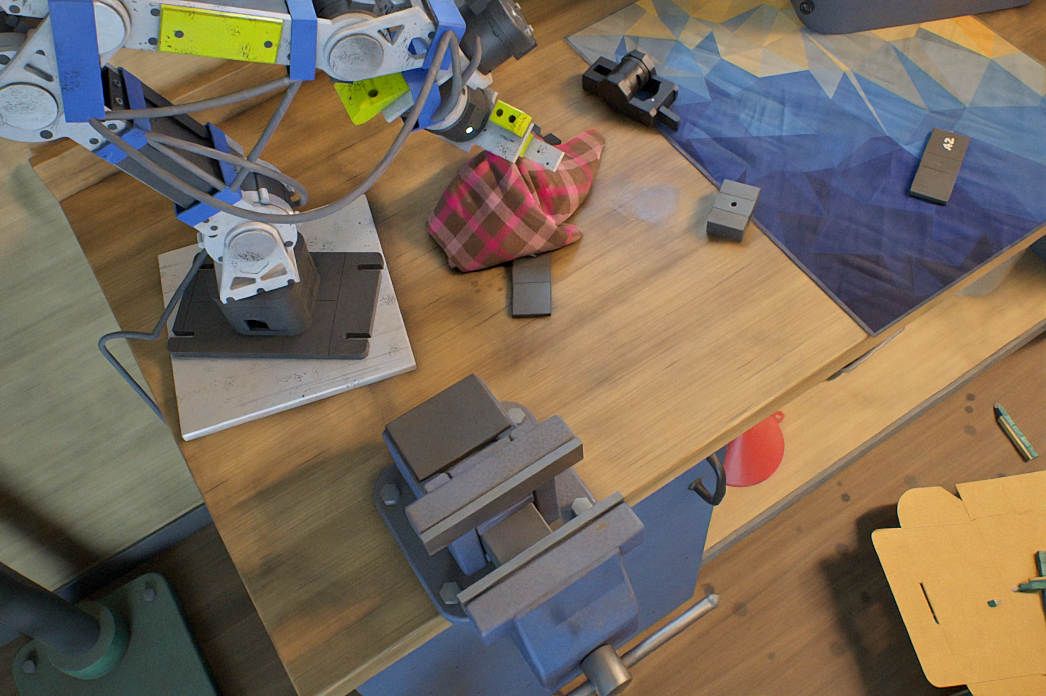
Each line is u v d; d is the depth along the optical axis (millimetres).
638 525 681
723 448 1102
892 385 1675
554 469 722
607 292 987
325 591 845
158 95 780
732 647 1640
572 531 682
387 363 951
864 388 1677
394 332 970
